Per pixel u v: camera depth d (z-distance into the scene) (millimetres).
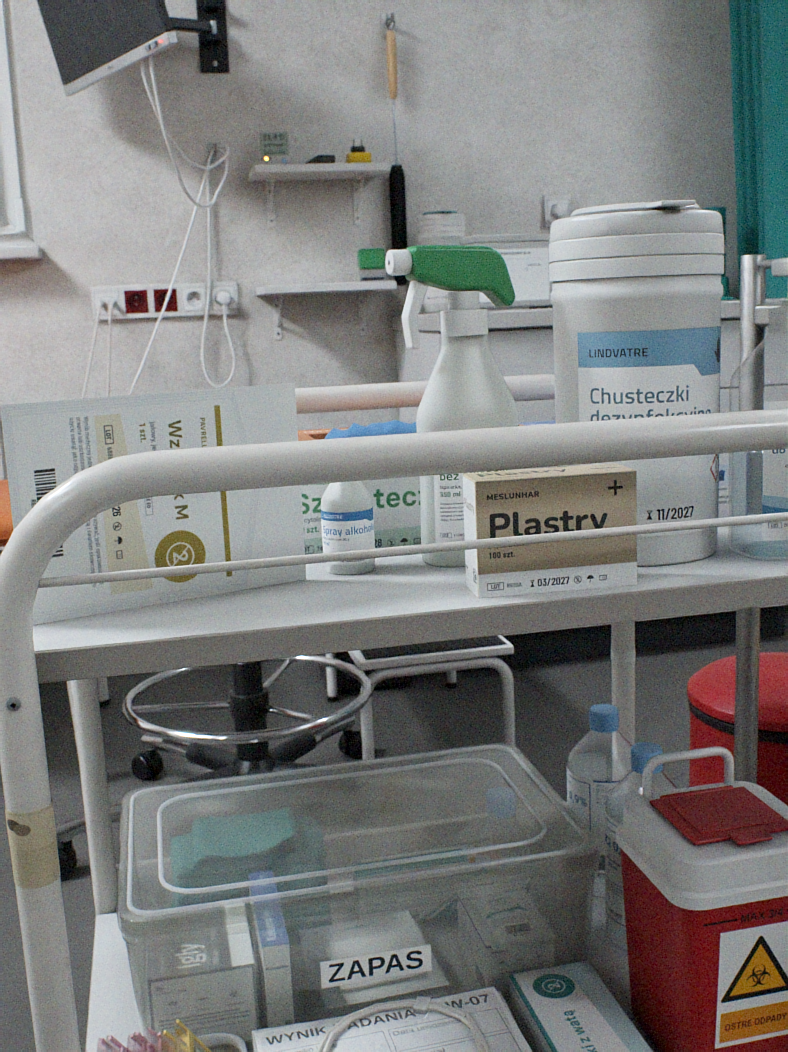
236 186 2770
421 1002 876
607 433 655
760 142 2848
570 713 2390
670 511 759
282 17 2724
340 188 2826
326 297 2866
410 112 2830
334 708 2484
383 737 2302
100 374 2778
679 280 731
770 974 817
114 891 1121
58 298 2725
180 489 609
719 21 2963
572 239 748
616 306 737
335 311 2877
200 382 2834
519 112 2890
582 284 748
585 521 705
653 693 2488
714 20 2959
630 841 872
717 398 772
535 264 2546
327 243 2842
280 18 2724
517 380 1119
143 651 643
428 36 2807
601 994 886
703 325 746
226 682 2694
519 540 664
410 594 720
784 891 800
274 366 2867
